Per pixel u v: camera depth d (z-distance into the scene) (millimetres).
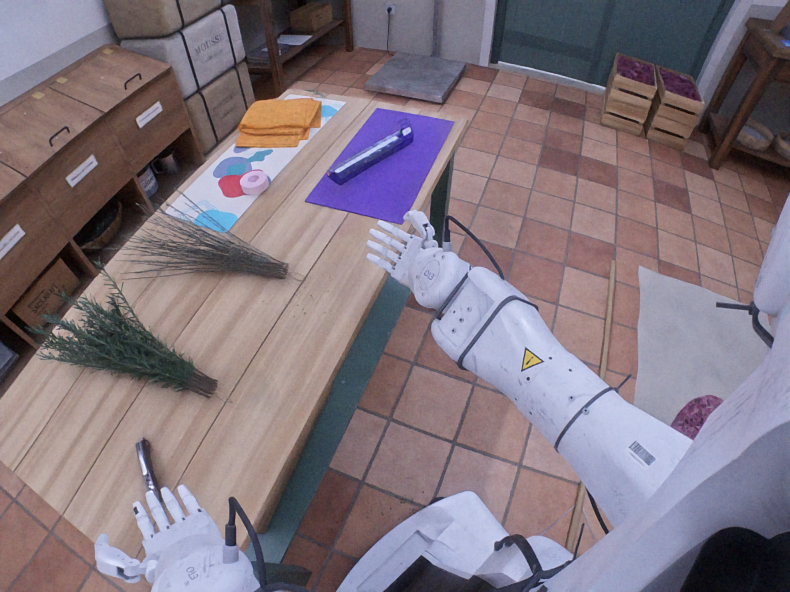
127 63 1731
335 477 1380
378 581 934
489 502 1317
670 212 2159
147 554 328
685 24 2384
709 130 2772
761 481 65
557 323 1733
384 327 1481
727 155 2567
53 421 653
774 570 62
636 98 2435
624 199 2215
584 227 2076
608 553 111
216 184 1039
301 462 1201
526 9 2832
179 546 277
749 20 2085
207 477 610
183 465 620
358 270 857
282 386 707
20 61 1472
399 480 1372
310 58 3386
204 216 921
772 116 2441
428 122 1184
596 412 339
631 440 311
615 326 1716
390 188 1003
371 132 1155
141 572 295
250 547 1047
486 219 2111
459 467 1393
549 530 1246
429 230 619
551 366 380
